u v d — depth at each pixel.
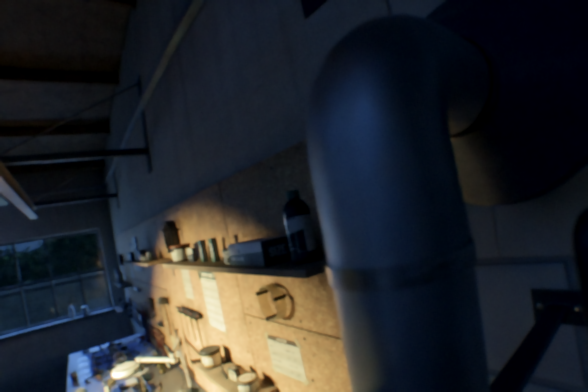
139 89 2.374
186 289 1.915
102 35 2.579
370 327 0.189
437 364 0.174
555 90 0.271
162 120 1.988
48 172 4.215
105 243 4.789
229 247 1.005
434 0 0.568
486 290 0.572
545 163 0.301
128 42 2.598
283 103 0.987
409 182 0.177
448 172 0.186
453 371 0.175
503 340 0.553
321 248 0.883
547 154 0.296
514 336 0.536
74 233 4.636
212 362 1.463
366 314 0.190
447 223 0.180
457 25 0.317
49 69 2.710
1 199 3.227
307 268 0.687
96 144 4.232
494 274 0.557
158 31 1.893
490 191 0.354
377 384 0.189
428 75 0.191
